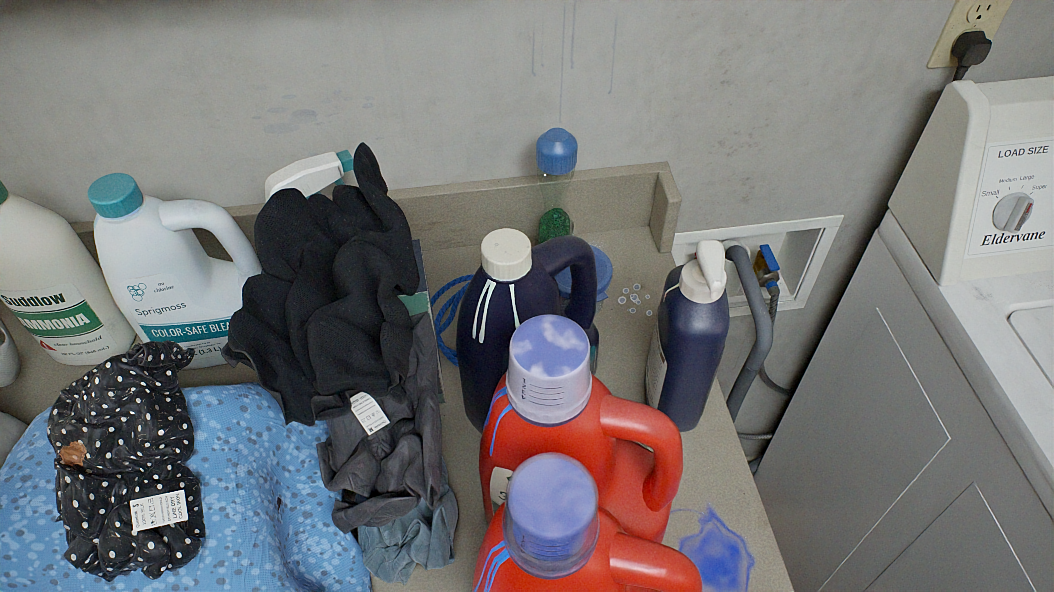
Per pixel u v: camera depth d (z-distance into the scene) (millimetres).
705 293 709
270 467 670
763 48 896
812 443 1404
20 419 880
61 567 599
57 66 787
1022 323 944
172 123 858
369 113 886
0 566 598
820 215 1140
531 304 707
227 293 861
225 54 803
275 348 624
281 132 888
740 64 909
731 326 1332
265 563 612
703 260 683
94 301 861
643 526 702
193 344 876
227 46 797
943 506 1028
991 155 917
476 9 805
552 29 837
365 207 687
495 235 685
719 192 1071
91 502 552
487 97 892
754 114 971
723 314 727
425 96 879
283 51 810
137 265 777
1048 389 884
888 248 1083
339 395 650
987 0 882
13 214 764
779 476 1580
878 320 1133
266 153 908
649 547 555
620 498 700
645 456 740
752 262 1338
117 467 580
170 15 763
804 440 1436
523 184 980
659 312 793
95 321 872
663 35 863
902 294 1066
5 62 775
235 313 587
